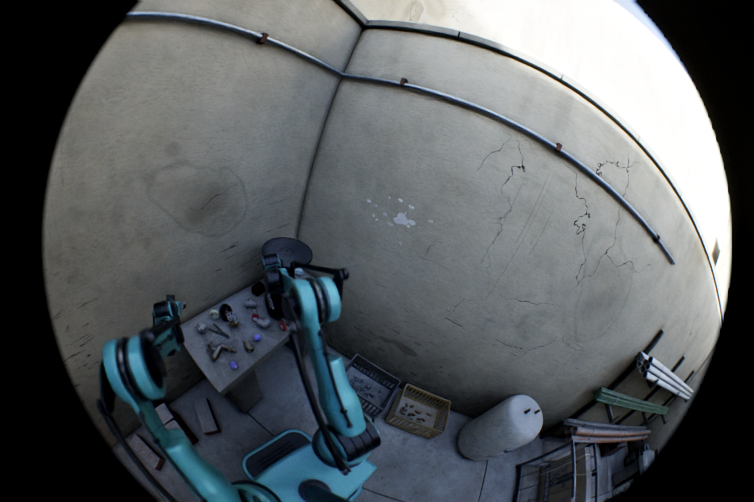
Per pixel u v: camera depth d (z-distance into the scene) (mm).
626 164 541
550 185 780
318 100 964
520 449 1028
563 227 801
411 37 780
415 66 839
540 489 520
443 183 982
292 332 319
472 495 662
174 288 627
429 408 1395
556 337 934
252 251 1081
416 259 1147
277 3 380
